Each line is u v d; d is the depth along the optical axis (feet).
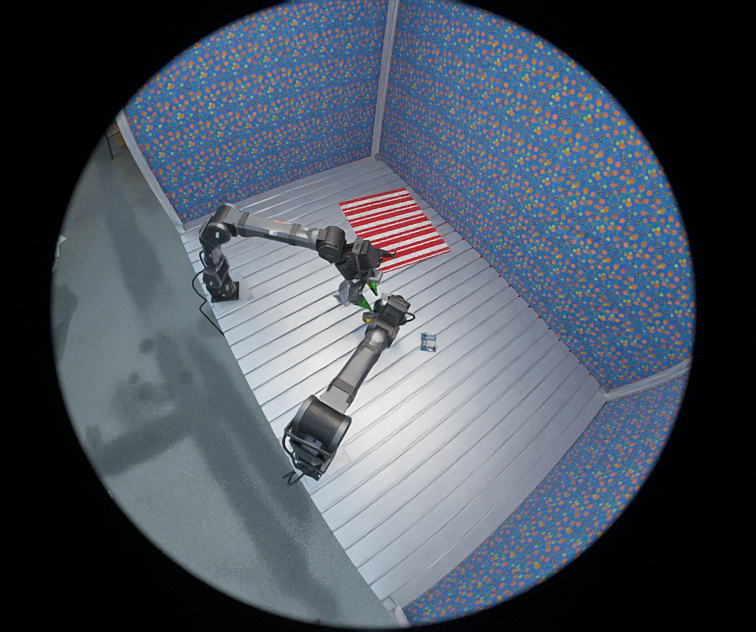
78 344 5.477
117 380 5.279
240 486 4.731
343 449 2.649
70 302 5.906
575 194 2.529
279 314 3.274
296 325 3.232
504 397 3.080
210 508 4.486
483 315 3.555
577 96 2.029
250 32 2.380
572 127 2.227
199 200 3.653
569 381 3.244
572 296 3.093
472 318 3.517
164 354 5.673
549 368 3.300
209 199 3.737
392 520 2.425
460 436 2.841
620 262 2.456
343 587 4.134
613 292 2.649
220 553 4.149
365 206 4.230
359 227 4.018
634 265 2.349
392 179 4.617
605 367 3.101
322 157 4.327
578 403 3.121
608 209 2.330
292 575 4.143
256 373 2.931
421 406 2.948
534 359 3.337
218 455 4.925
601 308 2.843
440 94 3.190
